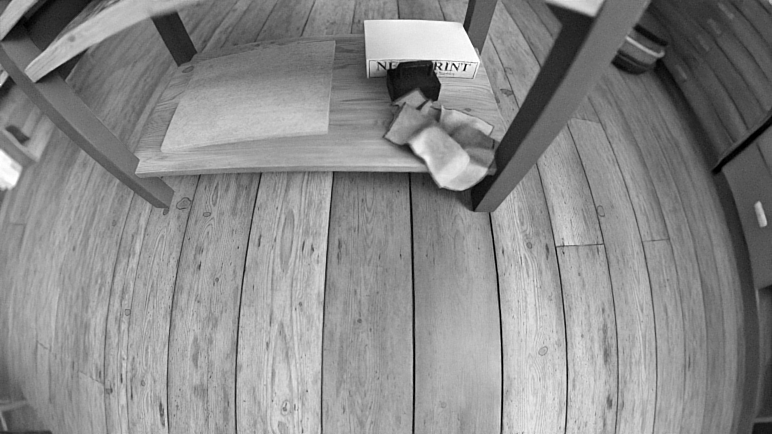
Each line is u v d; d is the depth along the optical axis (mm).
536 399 437
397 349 487
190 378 443
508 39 873
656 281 520
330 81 527
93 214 583
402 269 547
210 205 597
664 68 862
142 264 534
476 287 532
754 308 376
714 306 467
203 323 492
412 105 509
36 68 157
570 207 603
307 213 591
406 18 899
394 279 539
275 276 537
